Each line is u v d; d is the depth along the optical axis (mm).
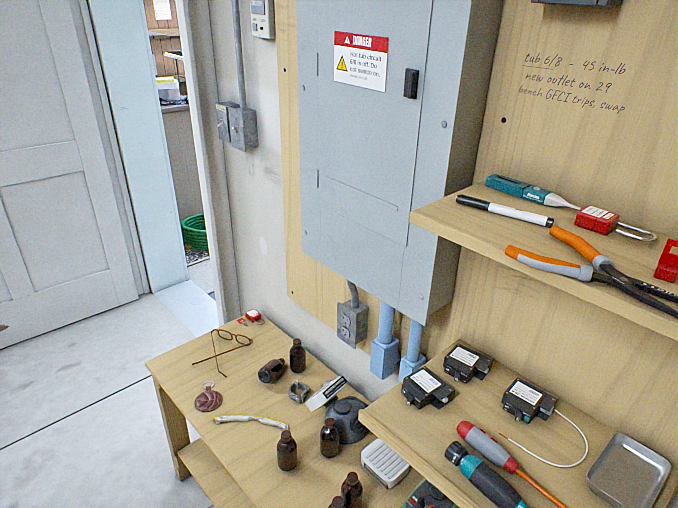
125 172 2337
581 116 677
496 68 746
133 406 1981
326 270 1284
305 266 1356
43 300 2291
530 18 684
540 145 735
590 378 803
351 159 914
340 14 814
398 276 927
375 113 830
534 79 708
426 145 773
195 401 1302
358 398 1331
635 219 669
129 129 2247
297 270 1396
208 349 1491
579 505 683
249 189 1485
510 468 715
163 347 2299
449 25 673
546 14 667
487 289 902
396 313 1125
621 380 763
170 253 2657
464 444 769
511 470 714
